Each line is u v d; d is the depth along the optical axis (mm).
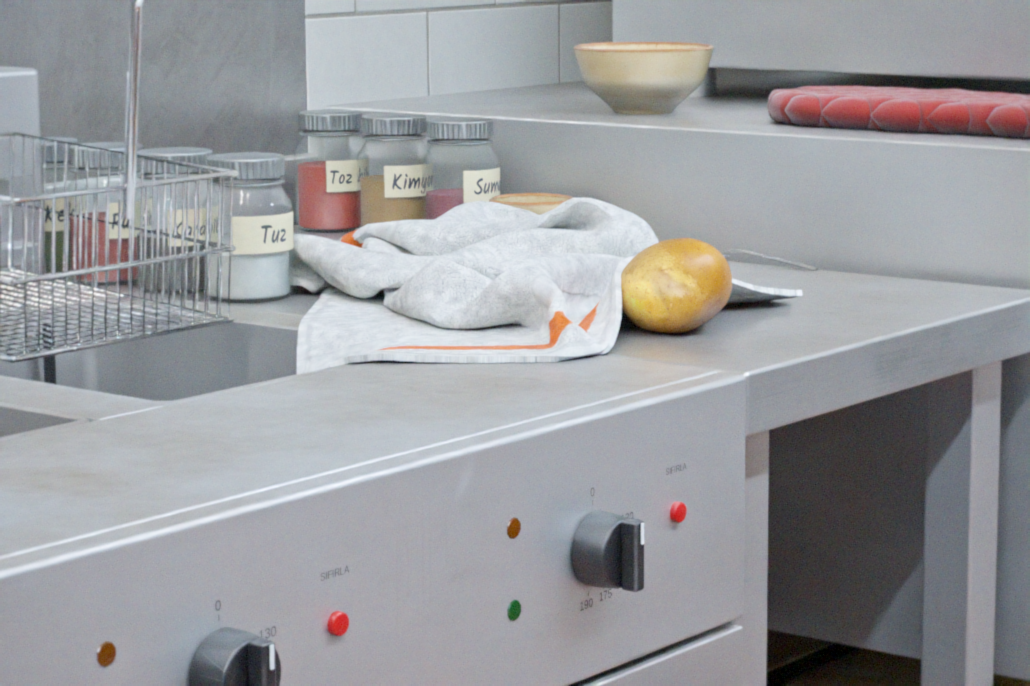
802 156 1972
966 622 1838
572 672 1413
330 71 2306
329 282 1804
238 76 2214
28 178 1876
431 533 1304
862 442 1974
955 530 1833
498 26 2487
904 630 1974
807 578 2024
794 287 1859
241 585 1198
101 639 1131
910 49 2161
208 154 1846
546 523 1380
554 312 1591
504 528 1352
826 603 2016
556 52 2562
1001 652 1923
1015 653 1916
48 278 1566
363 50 2338
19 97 1862
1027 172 1855
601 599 1427
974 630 1844
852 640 2005
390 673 1290
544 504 1377
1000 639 1922
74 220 1784
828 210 1964
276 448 1321
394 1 2364
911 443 1947
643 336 1654
